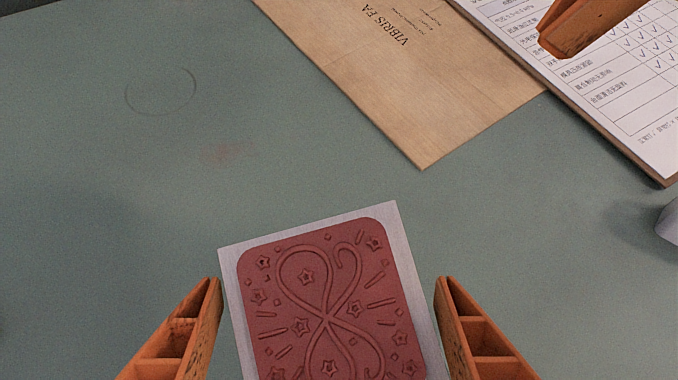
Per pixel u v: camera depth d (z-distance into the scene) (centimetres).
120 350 32.8
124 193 39.5
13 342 33.0
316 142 42.4
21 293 34.9
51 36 49.5
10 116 43.7
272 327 15.3
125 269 35.9
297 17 50.8
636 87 45.2
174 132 42.9
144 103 44.7
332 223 16.3
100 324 33.7
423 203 39.2
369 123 43.6
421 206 39.0
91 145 42.1
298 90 45.8
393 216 16.2
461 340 13.7
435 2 52.3
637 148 41.2
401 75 46.4
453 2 51.7
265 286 15.6
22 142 42.2
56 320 33.8
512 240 37.5
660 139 41.8
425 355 15.2
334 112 44.3
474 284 35.5
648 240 37.6
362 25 50.2
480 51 48.3
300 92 45.6
